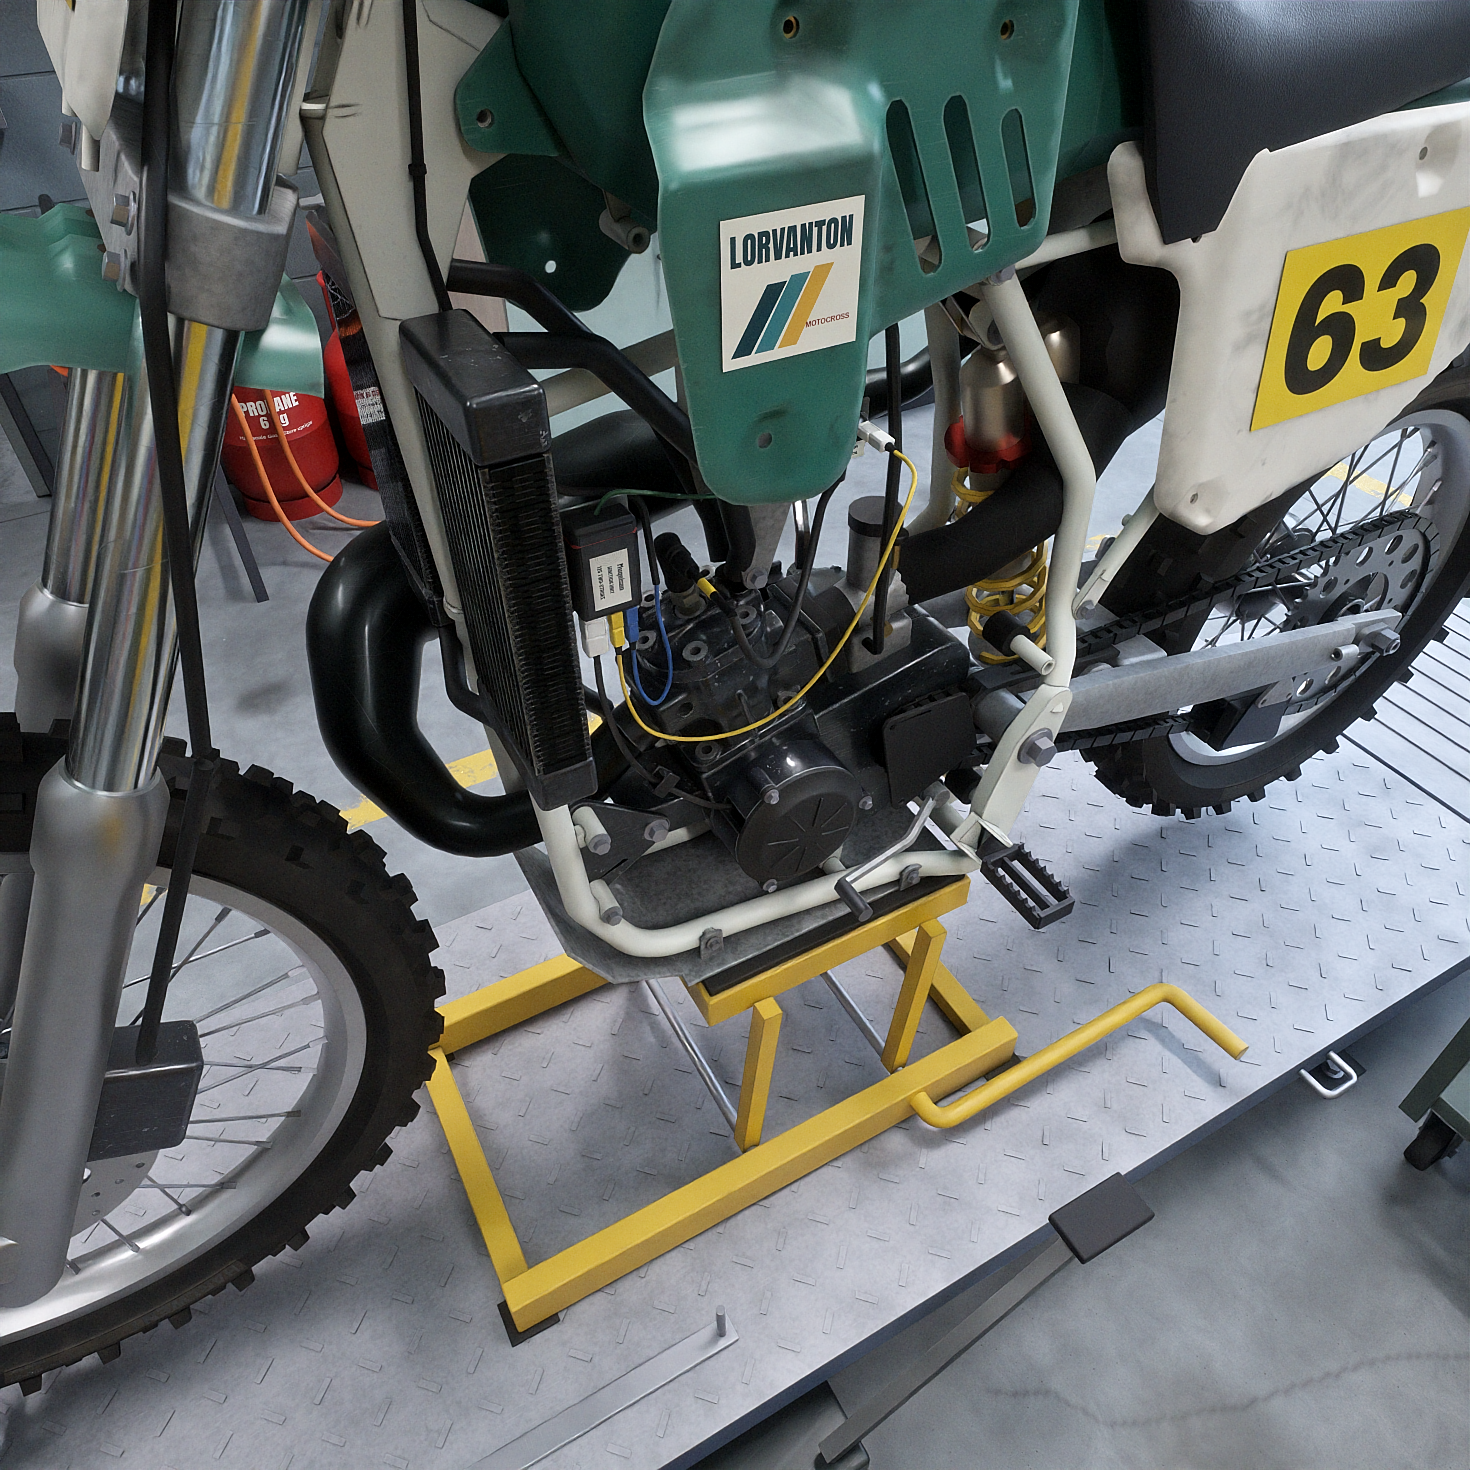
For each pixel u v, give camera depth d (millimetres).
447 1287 1082
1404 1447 1142
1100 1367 1202
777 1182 1134
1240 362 791
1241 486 861
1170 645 1115
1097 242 733
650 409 640
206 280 435
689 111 479
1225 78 653
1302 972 1350
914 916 1064
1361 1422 1159
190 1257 976
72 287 476
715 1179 1100
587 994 1337
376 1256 1105
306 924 808
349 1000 877
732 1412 997
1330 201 755
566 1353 1036
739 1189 1097
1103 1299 1255
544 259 778
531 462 511
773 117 491
